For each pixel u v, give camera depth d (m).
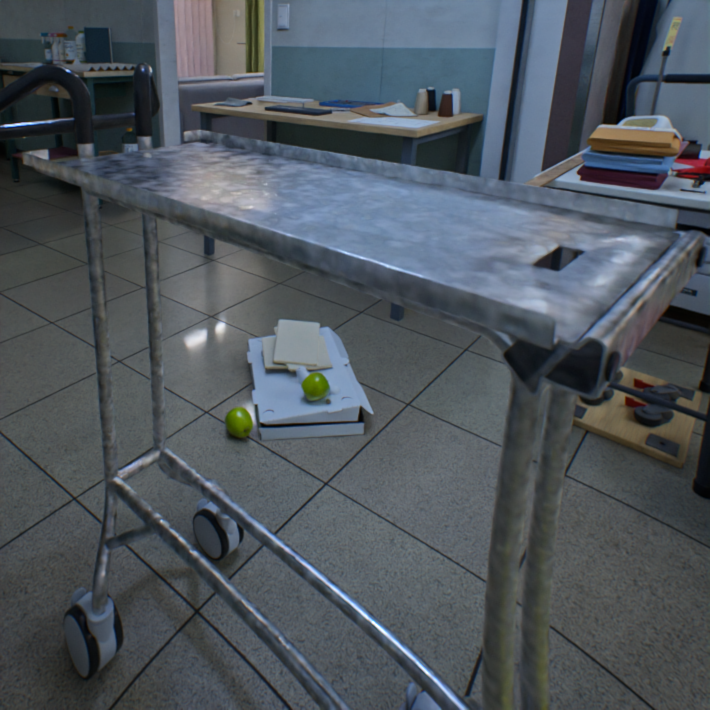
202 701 1.038
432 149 2.707
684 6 2.200
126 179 0.791
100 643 1.045
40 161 0.824
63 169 0.782
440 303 0.418
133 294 2.566
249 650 1.106
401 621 1.161
